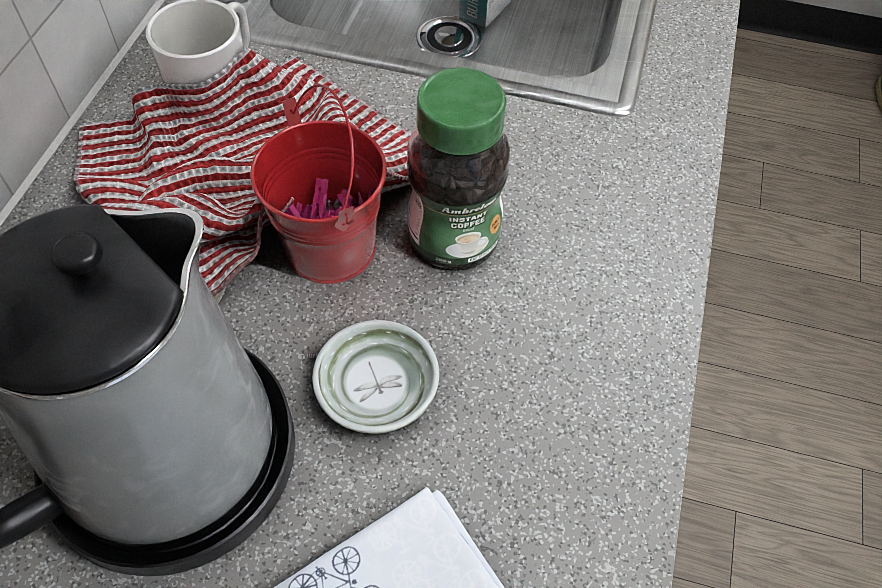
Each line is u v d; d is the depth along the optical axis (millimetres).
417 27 1147
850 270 1839
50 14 733
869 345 1733
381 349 658
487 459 619
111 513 507
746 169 1999
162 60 726
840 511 1534
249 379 545
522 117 817
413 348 653
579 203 758
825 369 1699
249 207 730
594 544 586
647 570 576
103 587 562
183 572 568
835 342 1736
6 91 702
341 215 604
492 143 604
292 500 598
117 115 806
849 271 1838
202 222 468
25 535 525
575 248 729
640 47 872
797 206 1938
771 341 1733
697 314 694
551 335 680
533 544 585
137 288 431
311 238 639
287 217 614
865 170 2006
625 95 832
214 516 550
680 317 692
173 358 439
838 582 1463
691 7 917
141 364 419
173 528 534
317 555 577
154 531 530
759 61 2214
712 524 1515
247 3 899
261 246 723
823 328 1754
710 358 1707
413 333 650
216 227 686
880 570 1476
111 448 450
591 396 650
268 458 584
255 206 693
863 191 1969
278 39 866
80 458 454
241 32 810
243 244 711
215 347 482
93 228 452
